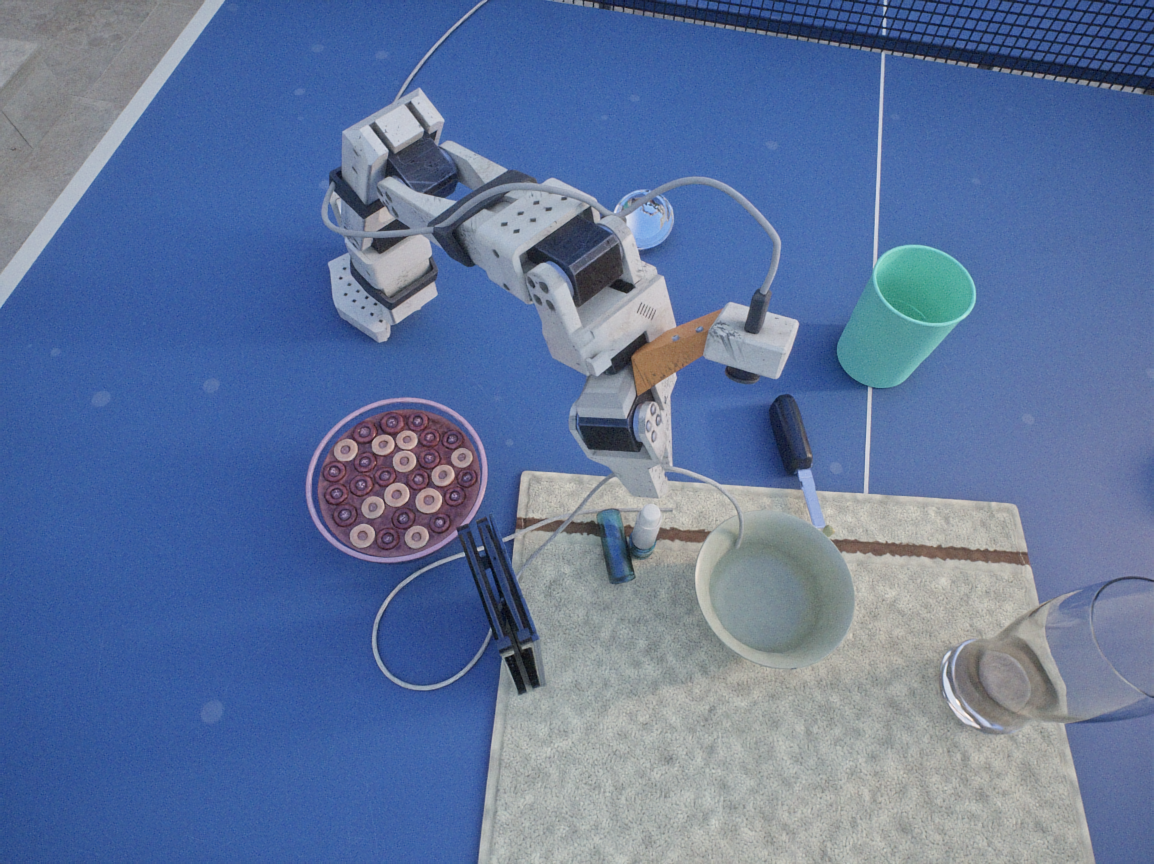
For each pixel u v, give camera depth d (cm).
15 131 169.8
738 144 74.1
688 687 49.3
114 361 60.6
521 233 33.2
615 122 75.2
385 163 40.2
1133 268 67.8
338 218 61.3
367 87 76.7
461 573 53.0
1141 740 48.8
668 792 46.4
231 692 48.9
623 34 81.8
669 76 78.7
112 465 56.2
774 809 46.1
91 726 47.7
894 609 52.1
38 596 51.5
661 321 36.7
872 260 67.5
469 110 75.5
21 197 168.6
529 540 53.8
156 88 75.8
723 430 58.9
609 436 37.3
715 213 69.7
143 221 67.6
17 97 168.6
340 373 60.5
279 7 82.5
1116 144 75.4
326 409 58.9
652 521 47.0
